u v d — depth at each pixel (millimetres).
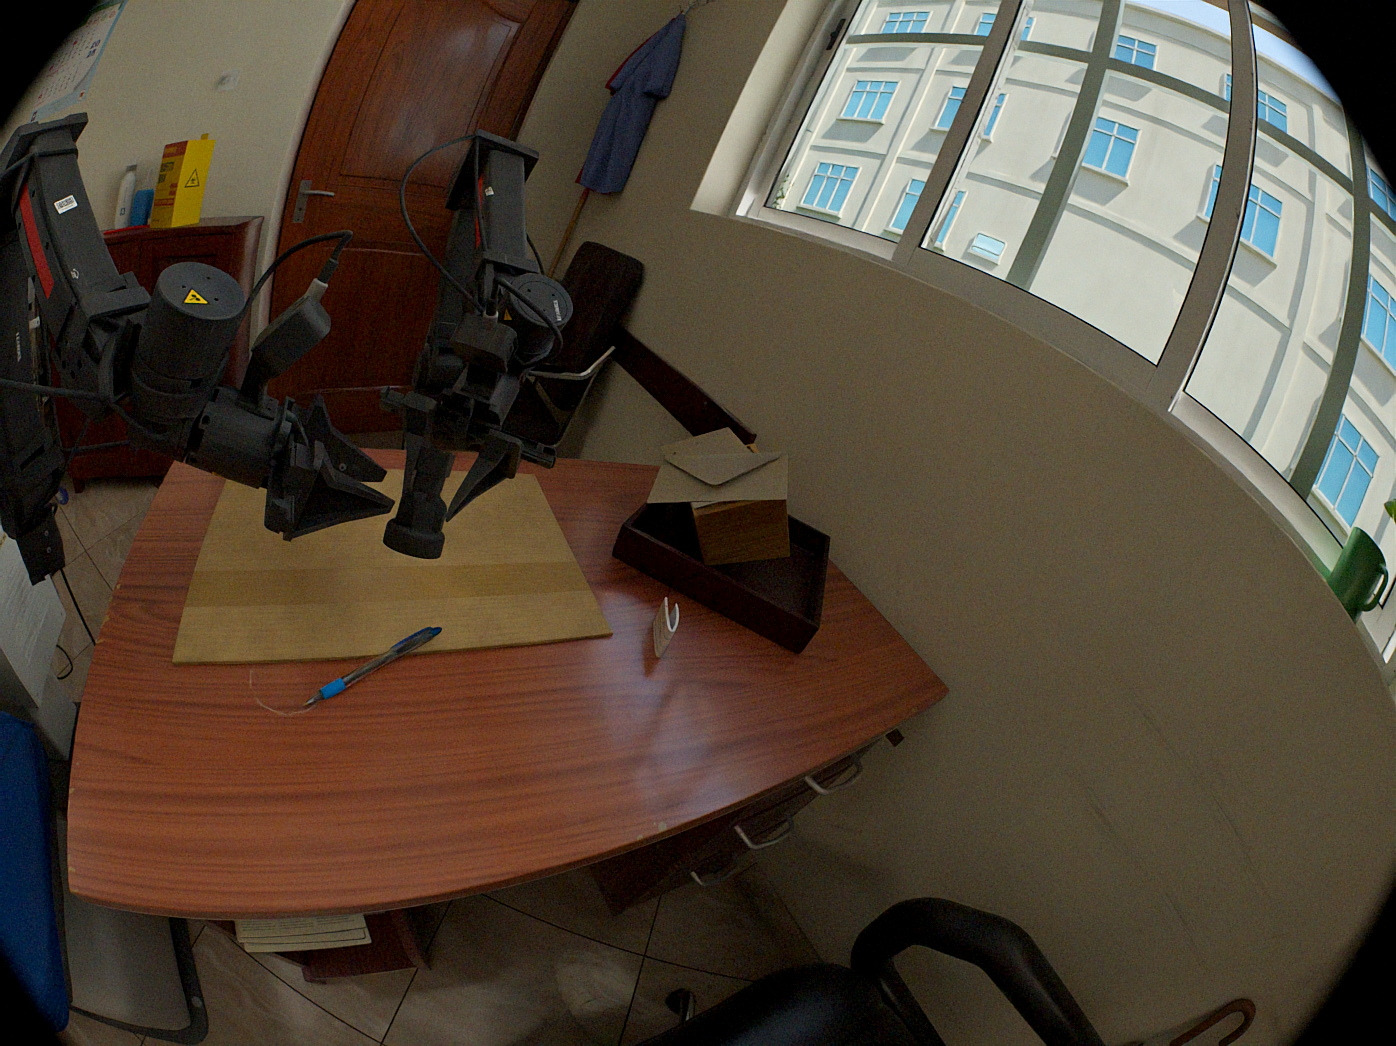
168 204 624
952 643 642
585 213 1684
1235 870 220
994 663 585
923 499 682
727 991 754
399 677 353
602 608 517
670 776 380
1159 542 397
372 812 258
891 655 644
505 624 441
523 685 400
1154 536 403
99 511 873
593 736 386
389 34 827
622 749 386
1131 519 429
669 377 1184
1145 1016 225
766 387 943
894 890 677
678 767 391
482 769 323
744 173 1113
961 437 625
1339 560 184
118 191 533
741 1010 389
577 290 1439
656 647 491
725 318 1035
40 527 171
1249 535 291
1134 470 422
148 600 264
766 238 916
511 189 454
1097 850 412
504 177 449
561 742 370
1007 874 518
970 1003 496
